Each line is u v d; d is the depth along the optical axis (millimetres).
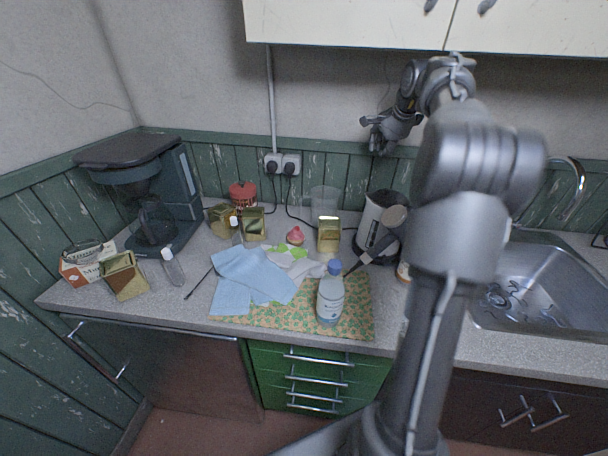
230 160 1003
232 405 997
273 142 915
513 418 732
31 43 606
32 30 606
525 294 942
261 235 871
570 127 783
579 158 835
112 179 611
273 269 715
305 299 680
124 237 873
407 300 299
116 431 1000
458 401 798
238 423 1162
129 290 652
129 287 648
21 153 609
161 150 683
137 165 639
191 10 721
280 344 710
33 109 623
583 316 812
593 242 910
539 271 978
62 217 717
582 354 585
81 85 732
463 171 234
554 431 852
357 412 560
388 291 719
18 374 649
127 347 763
